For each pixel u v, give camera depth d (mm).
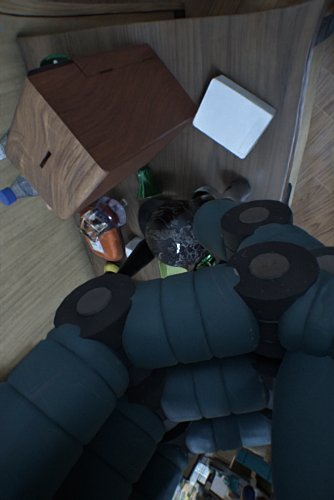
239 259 53
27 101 292
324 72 867
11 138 352
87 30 446
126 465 53
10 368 805
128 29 410
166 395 62
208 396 60
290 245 52
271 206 84
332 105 914
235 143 408
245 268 51
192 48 382
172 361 51
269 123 392
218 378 60
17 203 678
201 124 419
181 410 61
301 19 300
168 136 402
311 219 1220
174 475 69
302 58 319
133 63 375
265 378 57
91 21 675
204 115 408
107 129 314
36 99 283
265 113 361
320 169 1074
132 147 329
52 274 847
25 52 547
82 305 54
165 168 542
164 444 72
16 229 697
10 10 525
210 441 73
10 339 778
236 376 59
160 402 63
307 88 752
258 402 59
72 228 859
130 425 57
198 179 516
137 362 51
